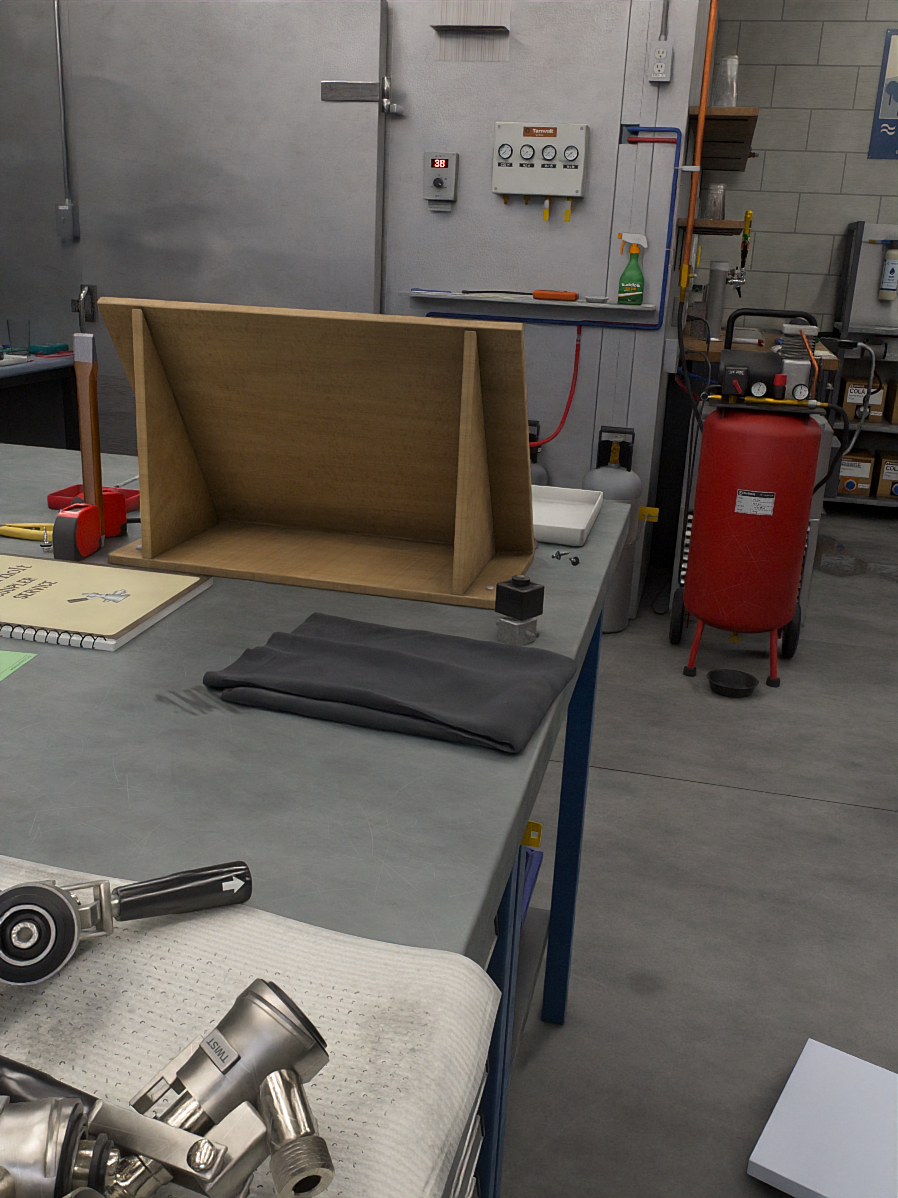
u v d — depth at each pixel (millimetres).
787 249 5818
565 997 1876
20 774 759
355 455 1253
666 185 3558
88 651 984
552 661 973
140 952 575
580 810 1765
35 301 4198
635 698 3297
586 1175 1590
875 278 5613
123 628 1020
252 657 970
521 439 1176
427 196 3700
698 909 2249
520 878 1019
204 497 1340
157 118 3790
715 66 5647
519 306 3774
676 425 4495
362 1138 461
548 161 3540
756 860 2442
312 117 3667
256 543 1309
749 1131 1684
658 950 2111
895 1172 1555
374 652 965
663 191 3565
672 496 4583
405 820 723
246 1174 412
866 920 2239
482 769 799
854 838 2556
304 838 696
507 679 919
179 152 3807
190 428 1280
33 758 783
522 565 1272
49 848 671
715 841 2513
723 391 3269
